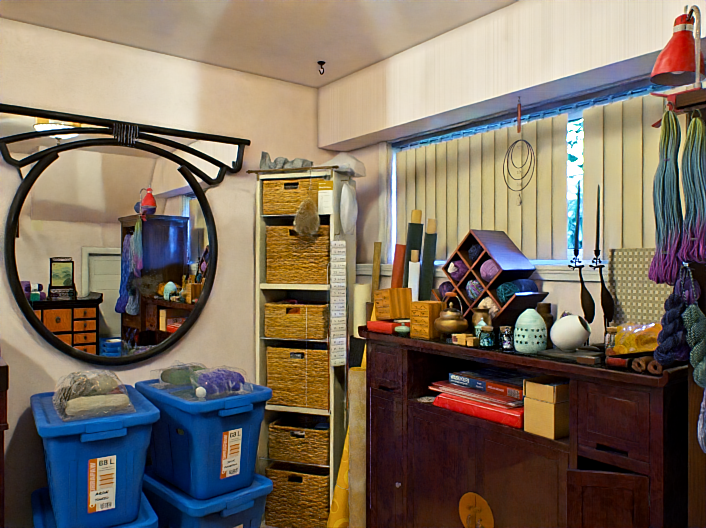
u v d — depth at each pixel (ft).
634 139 6.948
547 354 5.738
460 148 9.192
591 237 7.399
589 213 7.422
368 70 9.784
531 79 7.179
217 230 9.778
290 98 10.657
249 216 10.146
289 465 10.256
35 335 8.108
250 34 8.414
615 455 5.133
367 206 10.848
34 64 8.097
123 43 8.766
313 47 8.917
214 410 7.518
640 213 6.871
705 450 4.281
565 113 7.677
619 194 7.082
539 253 8.020
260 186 9.490
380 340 7.618
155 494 8.241
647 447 4.908
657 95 4.758
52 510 7.358
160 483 8.265
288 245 9.284
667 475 4.853
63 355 8.328
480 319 6.828
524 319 5.955
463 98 8.076
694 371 4.300
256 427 8.097
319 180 9.124
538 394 5.822
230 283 9.926
